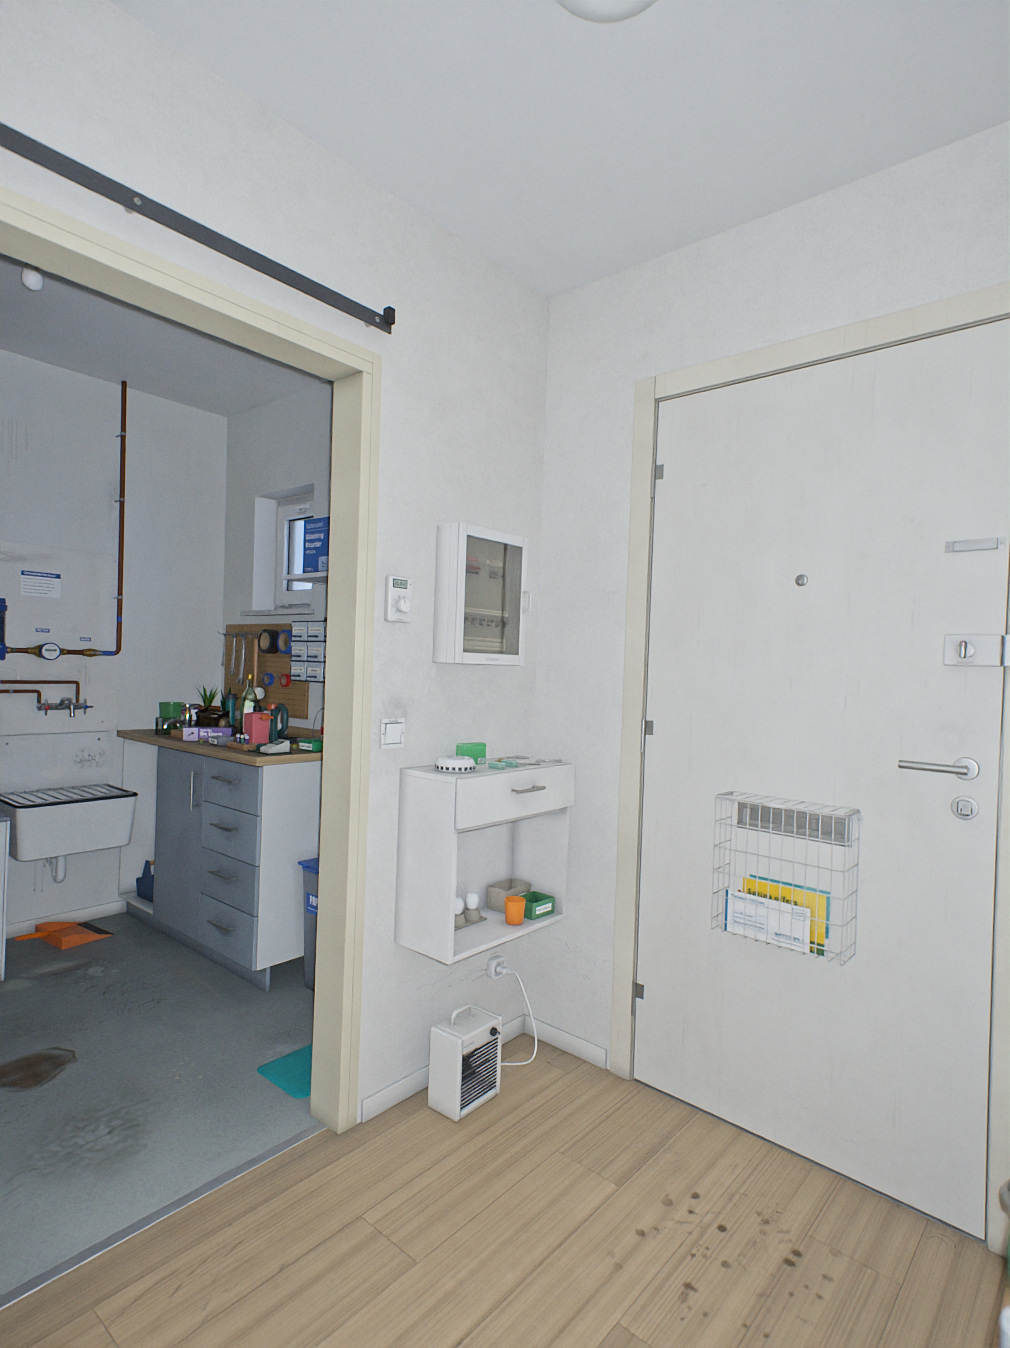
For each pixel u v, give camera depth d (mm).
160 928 3338
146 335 2930
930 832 1755
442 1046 2061
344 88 1637
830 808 1900
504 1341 1396
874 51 1503
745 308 2062
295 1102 2101
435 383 2128
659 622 2223
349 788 1951
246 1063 2292
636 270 2290
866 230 1864
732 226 2080
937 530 1752
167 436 3659
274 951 2801
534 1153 1917
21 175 1354
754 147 1773
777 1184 1842
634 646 2262
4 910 2808
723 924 2084
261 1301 1464
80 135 1424
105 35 1453
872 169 1839
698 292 2155
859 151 1779
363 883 1992
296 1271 1535
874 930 1831
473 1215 1699
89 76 1433
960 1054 1714
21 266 2454
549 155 1819
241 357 3101
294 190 1767
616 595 2323
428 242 2089
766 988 2004
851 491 1876
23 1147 1892
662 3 1408
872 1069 1834
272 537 3787
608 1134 2005
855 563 1867
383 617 2014
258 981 2811
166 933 3300
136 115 1498
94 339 2990
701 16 1433
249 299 1685
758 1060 2017
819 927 1839
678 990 2172
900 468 1804
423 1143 1941
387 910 2065
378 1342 1386
